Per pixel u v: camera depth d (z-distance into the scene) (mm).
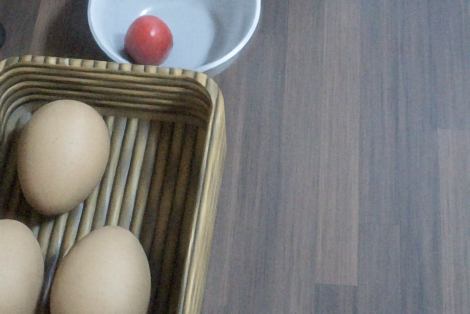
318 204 457
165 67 446
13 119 475
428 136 475
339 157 470
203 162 420
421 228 450
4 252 400
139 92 458
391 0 518
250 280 439
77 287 390
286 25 511
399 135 475
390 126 478
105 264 394
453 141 473
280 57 501
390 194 459
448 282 436
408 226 450
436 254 443
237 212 456
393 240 447
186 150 467
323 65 498
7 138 470
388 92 488
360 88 490
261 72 496
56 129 427
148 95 460
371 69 496
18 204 455
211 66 455
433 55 499
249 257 445
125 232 415
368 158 469
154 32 468
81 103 443
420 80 491
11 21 518
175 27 502
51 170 423
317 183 463
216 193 441
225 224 453
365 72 495
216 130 427
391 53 500
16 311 396
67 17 518
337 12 515
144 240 444
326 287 436
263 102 487
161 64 485
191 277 392
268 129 479
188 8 509
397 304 431
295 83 492
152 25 469
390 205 456
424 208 455
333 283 437
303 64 498
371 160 469
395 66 496
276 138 476
